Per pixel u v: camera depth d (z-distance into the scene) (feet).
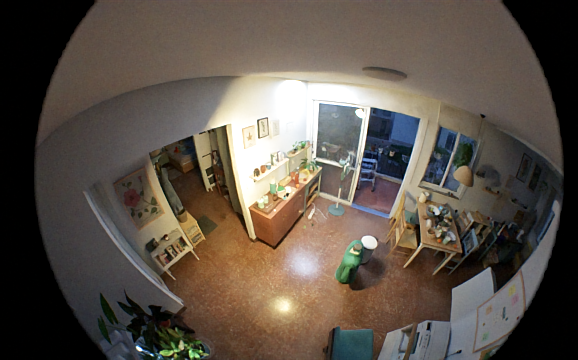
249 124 6.142
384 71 2.473
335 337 2.601
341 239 8.898
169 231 5.924
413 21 0.566
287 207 7.969
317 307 5.452
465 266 5.383
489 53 0.313
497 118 2.189
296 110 8.942
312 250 8.262
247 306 5.314
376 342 3.610
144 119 2.654
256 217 7.371
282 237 9.036
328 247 8.424
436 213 6.682
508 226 3.767
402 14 0.539
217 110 4.651
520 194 3.208
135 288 2.479
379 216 10.478
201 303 4.954
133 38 0.432
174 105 3.309
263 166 7.170
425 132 6.819
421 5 0.356
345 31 1.093
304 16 0.858
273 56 2.345
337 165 10.811
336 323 4.721
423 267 6.419
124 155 2.363
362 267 7.145
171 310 3.728
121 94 1.843
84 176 1.303
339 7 0.668
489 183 5.137
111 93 1.350
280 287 6.315
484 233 5.478
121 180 3.524
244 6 0.636
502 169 4.242
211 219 9.885
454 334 1.376
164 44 0.823
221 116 4.869
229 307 5.120
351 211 11.051
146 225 4.696
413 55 1.254
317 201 12.062
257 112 6.328
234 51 1.756
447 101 4.675
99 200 2.532
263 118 6.629
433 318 3.652
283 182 8.870
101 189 2.730
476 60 0.545
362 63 2.450
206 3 0.481
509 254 3.117
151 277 3.421
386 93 7.174
